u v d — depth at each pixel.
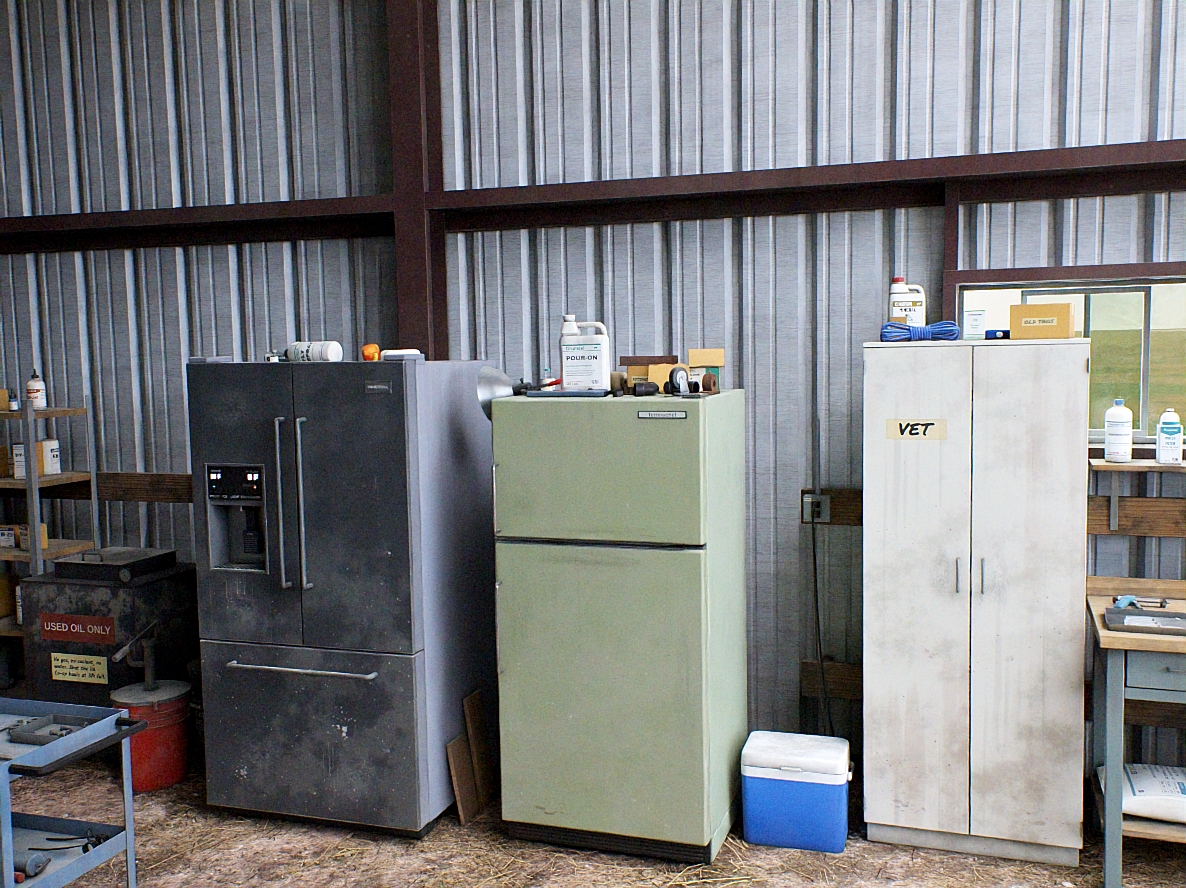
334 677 4.250
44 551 5.553
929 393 4.010
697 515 3.876
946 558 4.042
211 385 4.367
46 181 5.985
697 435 3.851
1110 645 3.738
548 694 4.116
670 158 4.912
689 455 3.866
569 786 4.122
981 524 3.994
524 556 4.098
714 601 4.043
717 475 4.065
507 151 5.149
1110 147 4.184
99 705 5.203
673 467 3.888
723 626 4.182
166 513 5.934
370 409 4.155
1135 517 4.267
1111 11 4.324
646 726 4.005
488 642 4.814
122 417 5.968
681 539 3.902
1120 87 4.336
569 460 4.008
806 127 4.748
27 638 5.302
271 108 5.518
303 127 5.472
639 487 3.934
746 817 4.247
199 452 4.412
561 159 5.075
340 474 4.220
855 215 4.685
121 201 5.847
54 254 6.012
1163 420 4.101
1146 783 3.976
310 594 4.309
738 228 4.874
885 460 4.079
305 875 4.074
